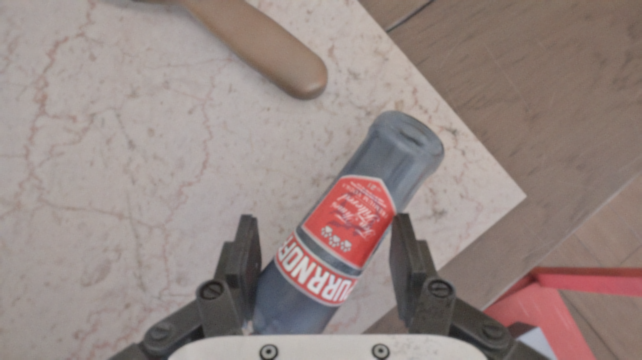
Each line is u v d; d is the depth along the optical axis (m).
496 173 0.232
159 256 0.219
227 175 0.229
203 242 0.221
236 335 0.137
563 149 0.238
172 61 0.241
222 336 0.137
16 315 0.212
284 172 0.230
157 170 0.229
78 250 0.219
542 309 1.026
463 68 0.247
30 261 0.218
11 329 0.211
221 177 0.228
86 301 0.214
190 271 0.218
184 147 0.231
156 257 0.219
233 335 0.137
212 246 0.221
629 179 0.236
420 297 0.150
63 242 0.220
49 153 0.229
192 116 0.235
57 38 0.243
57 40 0.243
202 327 0.149
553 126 0.241
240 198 0.226
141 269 0.218
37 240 0.220
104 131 0.232
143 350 0.143
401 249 0.170
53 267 0.217
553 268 1.002
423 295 0.150
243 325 0.173
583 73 0.248
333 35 0.247
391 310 0.219
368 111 0.238
